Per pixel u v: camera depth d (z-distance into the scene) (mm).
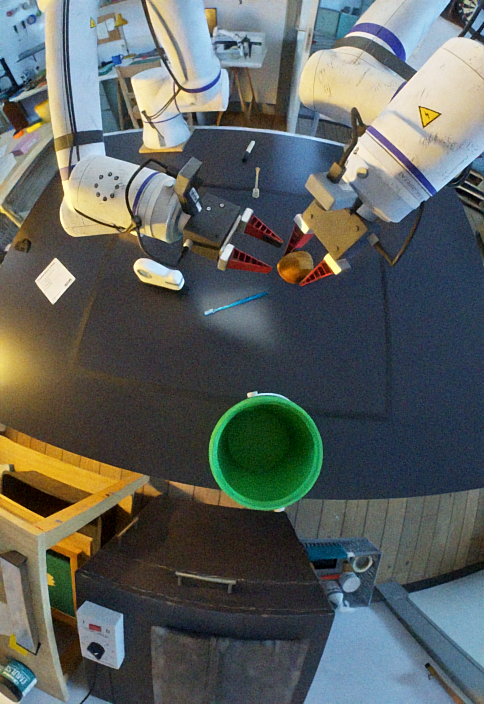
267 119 1997
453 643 425
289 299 625
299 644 329
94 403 542
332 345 597
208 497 1146
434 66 97
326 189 180
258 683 287
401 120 142
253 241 669
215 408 551
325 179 184
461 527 1077
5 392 534
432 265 680
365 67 183
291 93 1613
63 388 547
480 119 101
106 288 622
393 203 198
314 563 1041
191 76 469
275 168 763
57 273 633
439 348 605
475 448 530
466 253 710
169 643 319
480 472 510
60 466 949
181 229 330
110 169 271
